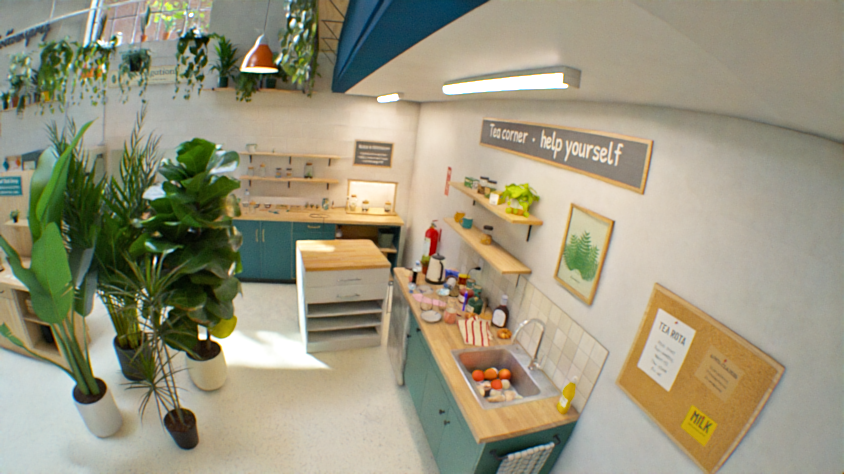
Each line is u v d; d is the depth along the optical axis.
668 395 1.129
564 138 1.927
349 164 4.883
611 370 1.499
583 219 1.782
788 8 0.200
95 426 1.596
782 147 0.727
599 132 1.647
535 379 1.935
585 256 1.755
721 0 0.288
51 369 1.944
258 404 2.537
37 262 1.075
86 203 1.797
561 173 1.985
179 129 4.107
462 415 1.782
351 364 3.264
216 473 1.797
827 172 0.553
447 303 2.753
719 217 1.012
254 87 4.232
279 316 3.844
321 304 3.395
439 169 4.037
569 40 0.740
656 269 1.310
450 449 1.898
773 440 0.612
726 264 0.973
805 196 0.649
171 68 3.781
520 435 1.560
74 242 1.794
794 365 0.625
